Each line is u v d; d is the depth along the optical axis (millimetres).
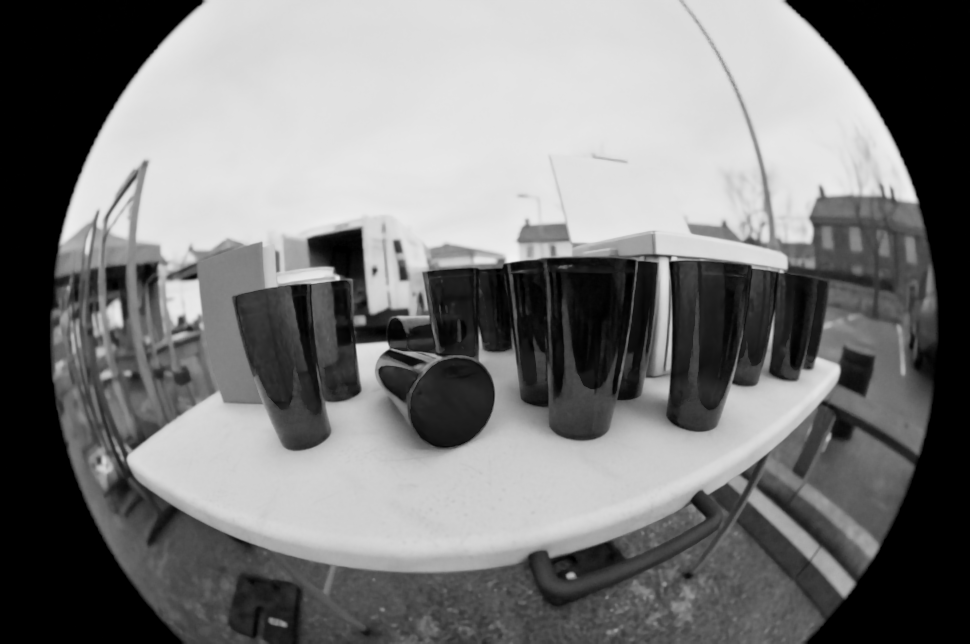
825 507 276
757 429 178
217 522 103
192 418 224
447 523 147
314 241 3638
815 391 193
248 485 146
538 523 144
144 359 581
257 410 285
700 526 120
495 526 144
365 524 139
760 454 168
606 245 429
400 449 231
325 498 157
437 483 187
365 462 208
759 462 344
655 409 264
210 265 249
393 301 3502
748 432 179
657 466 177
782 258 323
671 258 306
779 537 360
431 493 176
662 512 149
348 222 3196
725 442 179
